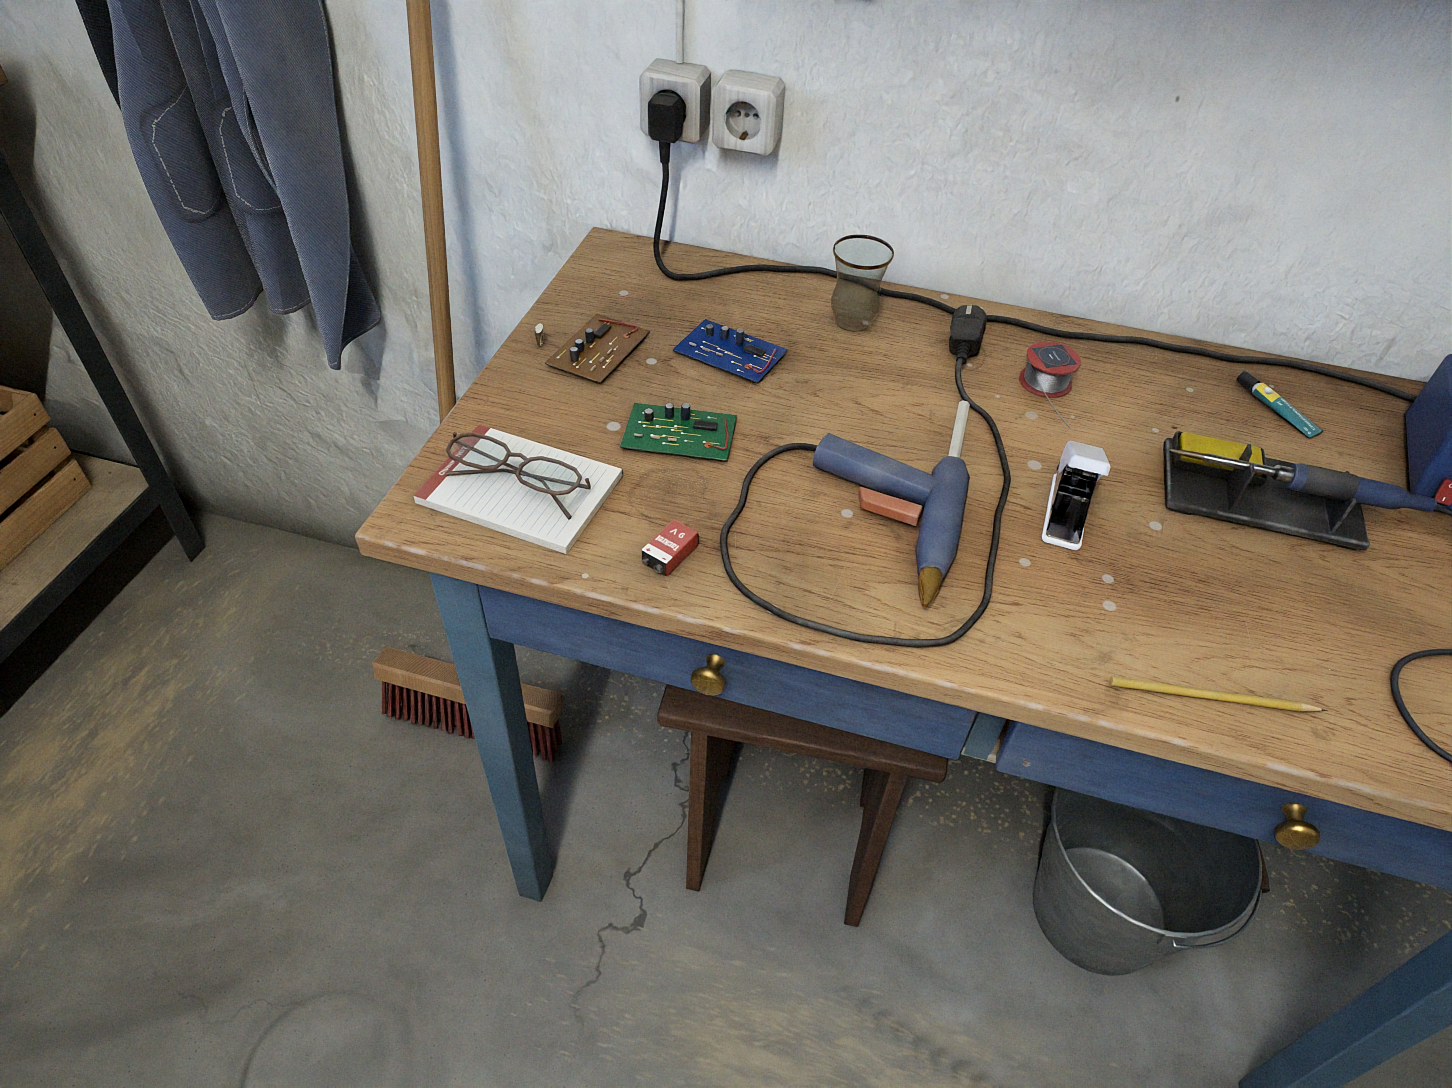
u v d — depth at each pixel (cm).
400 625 170.4
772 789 151.6
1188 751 71.3
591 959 132.9
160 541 181.5
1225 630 78.4
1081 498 87.0
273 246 122.9
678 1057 125.0
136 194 135.8
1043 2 89.0
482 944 133.6
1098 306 108.1
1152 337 106.4
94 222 141.7
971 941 136.7
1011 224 104.3
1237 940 138.3
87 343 145.6
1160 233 100.6
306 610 171.8
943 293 110.7
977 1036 128.2
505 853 142.7
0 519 154.2
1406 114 87.3
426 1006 127.9
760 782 152.4
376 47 110.3
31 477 152.0
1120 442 94.0
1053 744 78.7
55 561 152.4
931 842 146.6
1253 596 81.0
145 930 133.1
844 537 83.7
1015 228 104.5
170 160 111.9
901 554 82.6
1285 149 92.0
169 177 113.0
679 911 137.9
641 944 134.5
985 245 106.8
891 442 92.6
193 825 143.7
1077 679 74.5
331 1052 123.7
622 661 87.6
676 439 90.3
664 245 115.3
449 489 84.5
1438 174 89.9
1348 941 138.9
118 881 137.5
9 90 129.1
